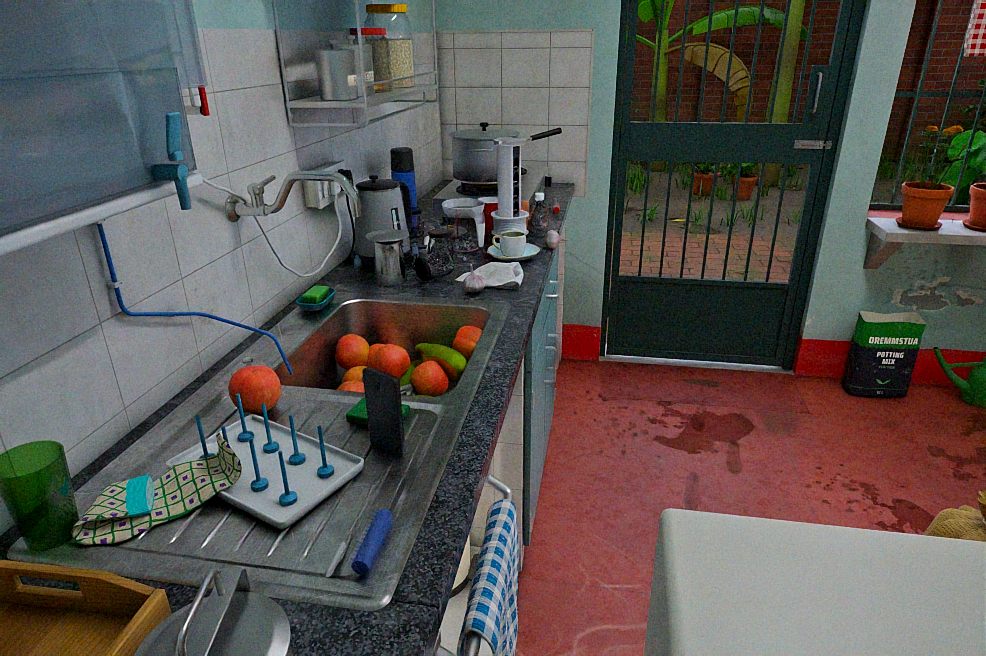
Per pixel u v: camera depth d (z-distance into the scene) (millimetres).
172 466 922
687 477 2286
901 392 2755
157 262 1084
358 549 801
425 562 775
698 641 282
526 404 1673
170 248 1114
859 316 2713
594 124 2676
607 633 1692
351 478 922
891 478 2269
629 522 2077
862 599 302
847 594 304
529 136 2743
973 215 2447
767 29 7519
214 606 521
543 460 2183
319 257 1693
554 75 2627
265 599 556
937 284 2694
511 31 2584
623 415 2665
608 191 2778
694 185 6295
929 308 2738
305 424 1063
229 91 1255
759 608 298
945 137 2404
